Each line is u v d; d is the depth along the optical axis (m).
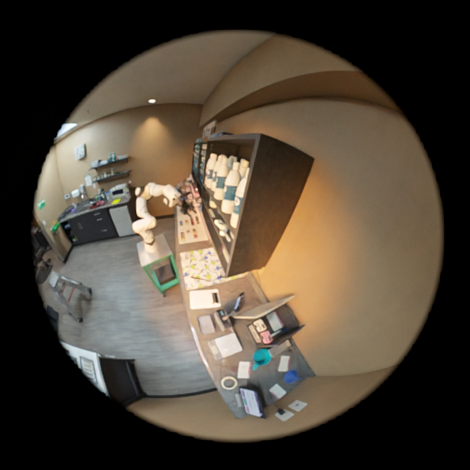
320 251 0.466
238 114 0.823
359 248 0.297
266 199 0.453
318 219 0.458
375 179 0.197
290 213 0.576
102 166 1.254
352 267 0.324
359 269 0.295
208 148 0.833
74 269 0.935
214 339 0.616
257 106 0.581
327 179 0.377
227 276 0.728
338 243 0.382
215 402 0.352
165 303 1.439
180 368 0.781
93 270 1.231
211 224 1.102
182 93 0.904
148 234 1.019
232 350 0.570
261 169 0.358
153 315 1.234
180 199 0.789
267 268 0.852
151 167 1.989
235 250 0.583
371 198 0.230
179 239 1.278
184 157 2.209
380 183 0.183
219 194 0.756
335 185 0.352
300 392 0.249
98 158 1.073
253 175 0.363
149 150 1.718
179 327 1.234
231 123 0.977
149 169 1.992
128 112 0.860
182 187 2.456
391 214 0.169
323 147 0.341
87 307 0.709
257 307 0.823
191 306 0.778
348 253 0.342
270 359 0.508
